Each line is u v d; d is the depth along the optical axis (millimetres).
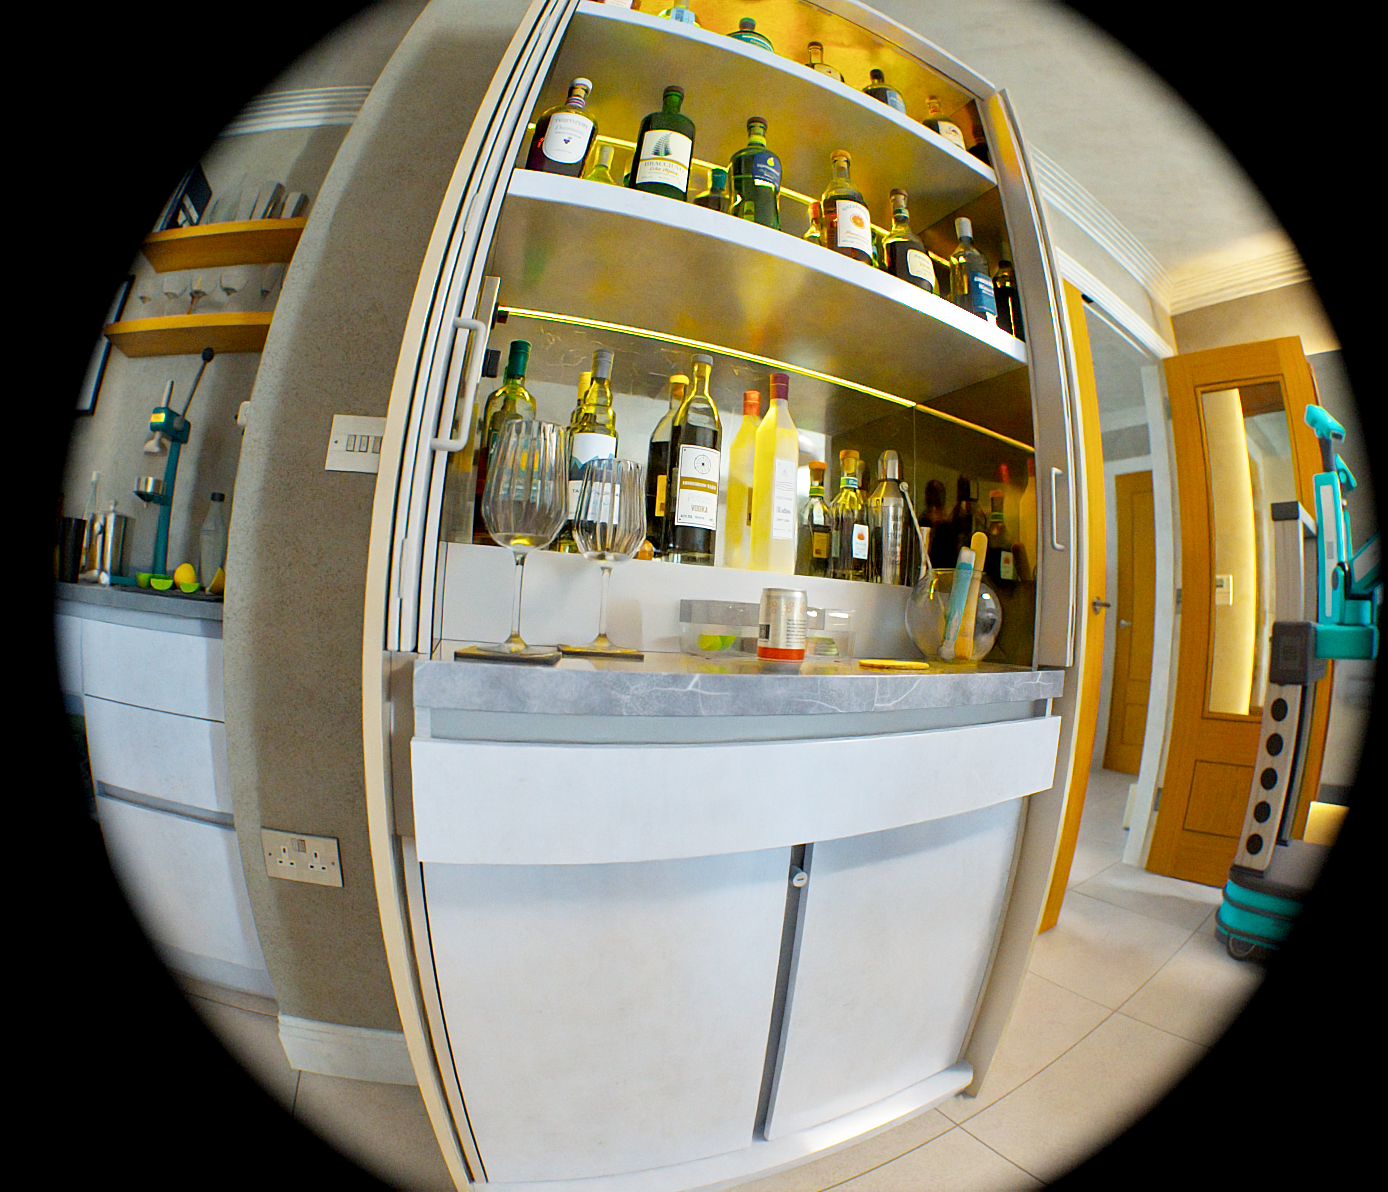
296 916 707
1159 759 1844
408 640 475
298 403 742
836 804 647
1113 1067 756
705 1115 637
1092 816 2558
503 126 494
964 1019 849
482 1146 502
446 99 803
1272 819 997
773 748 615
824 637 880
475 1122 505
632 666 606
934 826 788
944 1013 823
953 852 807
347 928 746
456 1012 517
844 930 725
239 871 788
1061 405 854
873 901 745
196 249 970
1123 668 3468
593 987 586
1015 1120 696
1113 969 1163
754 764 606
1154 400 1946
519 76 497
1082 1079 756
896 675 683
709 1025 643
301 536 751
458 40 794
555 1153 543
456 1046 511
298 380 739
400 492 472
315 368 751
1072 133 1245
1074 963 1254
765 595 671
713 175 859
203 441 1134
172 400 1073
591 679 541
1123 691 3446
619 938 601
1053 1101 718
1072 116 1168
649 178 664
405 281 807
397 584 471
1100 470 1548
